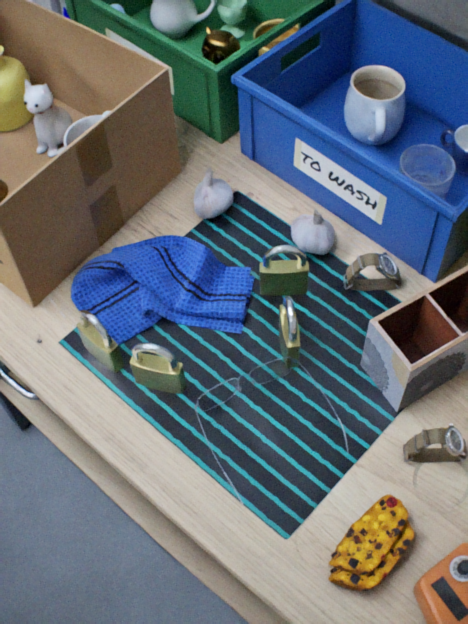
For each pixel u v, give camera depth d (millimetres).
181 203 1110
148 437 917
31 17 1103
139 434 920
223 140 1168
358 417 920
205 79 1080
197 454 900
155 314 1006
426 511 853
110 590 1645
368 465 887
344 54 1206
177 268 1035
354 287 1015
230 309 984
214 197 1057
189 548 1448
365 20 1148
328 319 994
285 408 929
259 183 1126
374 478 878
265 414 925
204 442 908
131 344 986
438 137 1161
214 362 965
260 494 872
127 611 1618
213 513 863
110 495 1512
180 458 901
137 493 1513
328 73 1205
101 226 1045
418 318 930
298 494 870
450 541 831
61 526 1729
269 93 1013
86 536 1715
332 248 1058
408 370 839
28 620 1608
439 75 1115
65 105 1226
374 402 929
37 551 1697
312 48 1196
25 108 1180
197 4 1365
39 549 1700
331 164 1016
